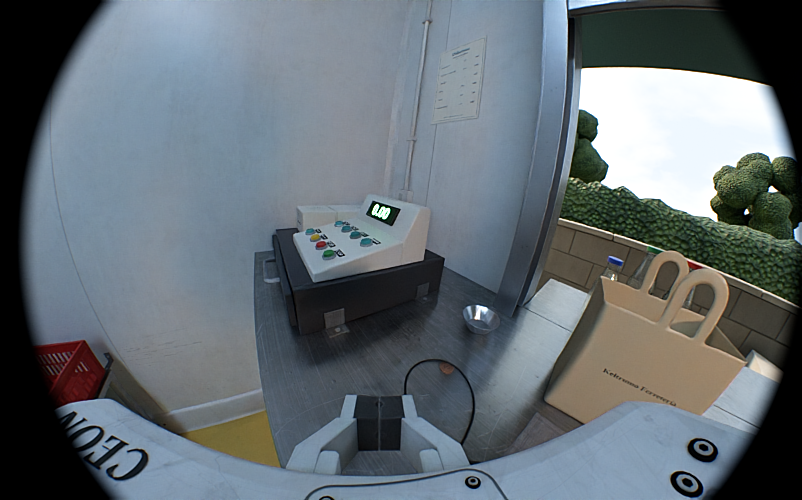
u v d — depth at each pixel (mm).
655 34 265
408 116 786
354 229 498
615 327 173
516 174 486
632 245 1044
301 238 461
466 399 249
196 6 236
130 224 336
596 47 467
